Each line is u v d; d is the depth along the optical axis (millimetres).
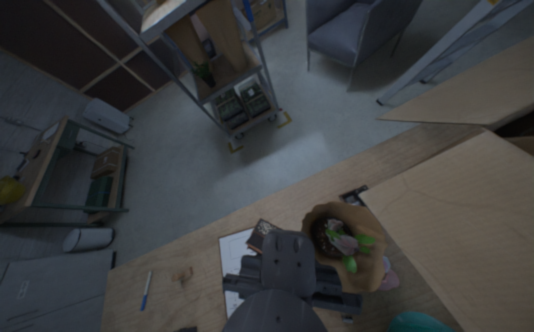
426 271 215
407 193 235
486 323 178
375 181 489
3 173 1598
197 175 1890
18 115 1896
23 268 1208
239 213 603
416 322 319
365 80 1611
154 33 812
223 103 1478
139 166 2369
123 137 2900
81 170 2224
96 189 1996
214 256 570
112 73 2716
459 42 926
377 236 285
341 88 1673
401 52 1595
